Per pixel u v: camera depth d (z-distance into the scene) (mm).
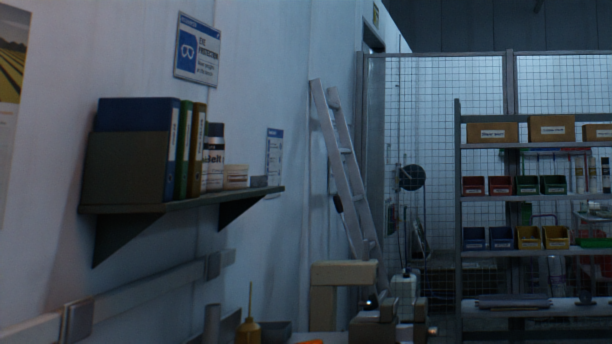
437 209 8518
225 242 2103
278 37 2703
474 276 6849
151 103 1381
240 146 2249
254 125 2395
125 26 1519
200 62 1922
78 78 1336
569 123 3996
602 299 3993
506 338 3995
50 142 1246
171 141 1379
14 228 1145
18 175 1157
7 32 1129
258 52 2451
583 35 13322
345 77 4088
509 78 4365
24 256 1170
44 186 1226
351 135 4258
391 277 6124
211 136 1770
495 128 4009
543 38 13306
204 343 1690
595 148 8695
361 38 4687
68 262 1295
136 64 1566
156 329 1645
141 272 1575
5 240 1123
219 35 2068
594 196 3845
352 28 4347
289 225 2823
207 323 1700
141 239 1578
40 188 1215
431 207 8524
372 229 3397
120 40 1497
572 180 8604
